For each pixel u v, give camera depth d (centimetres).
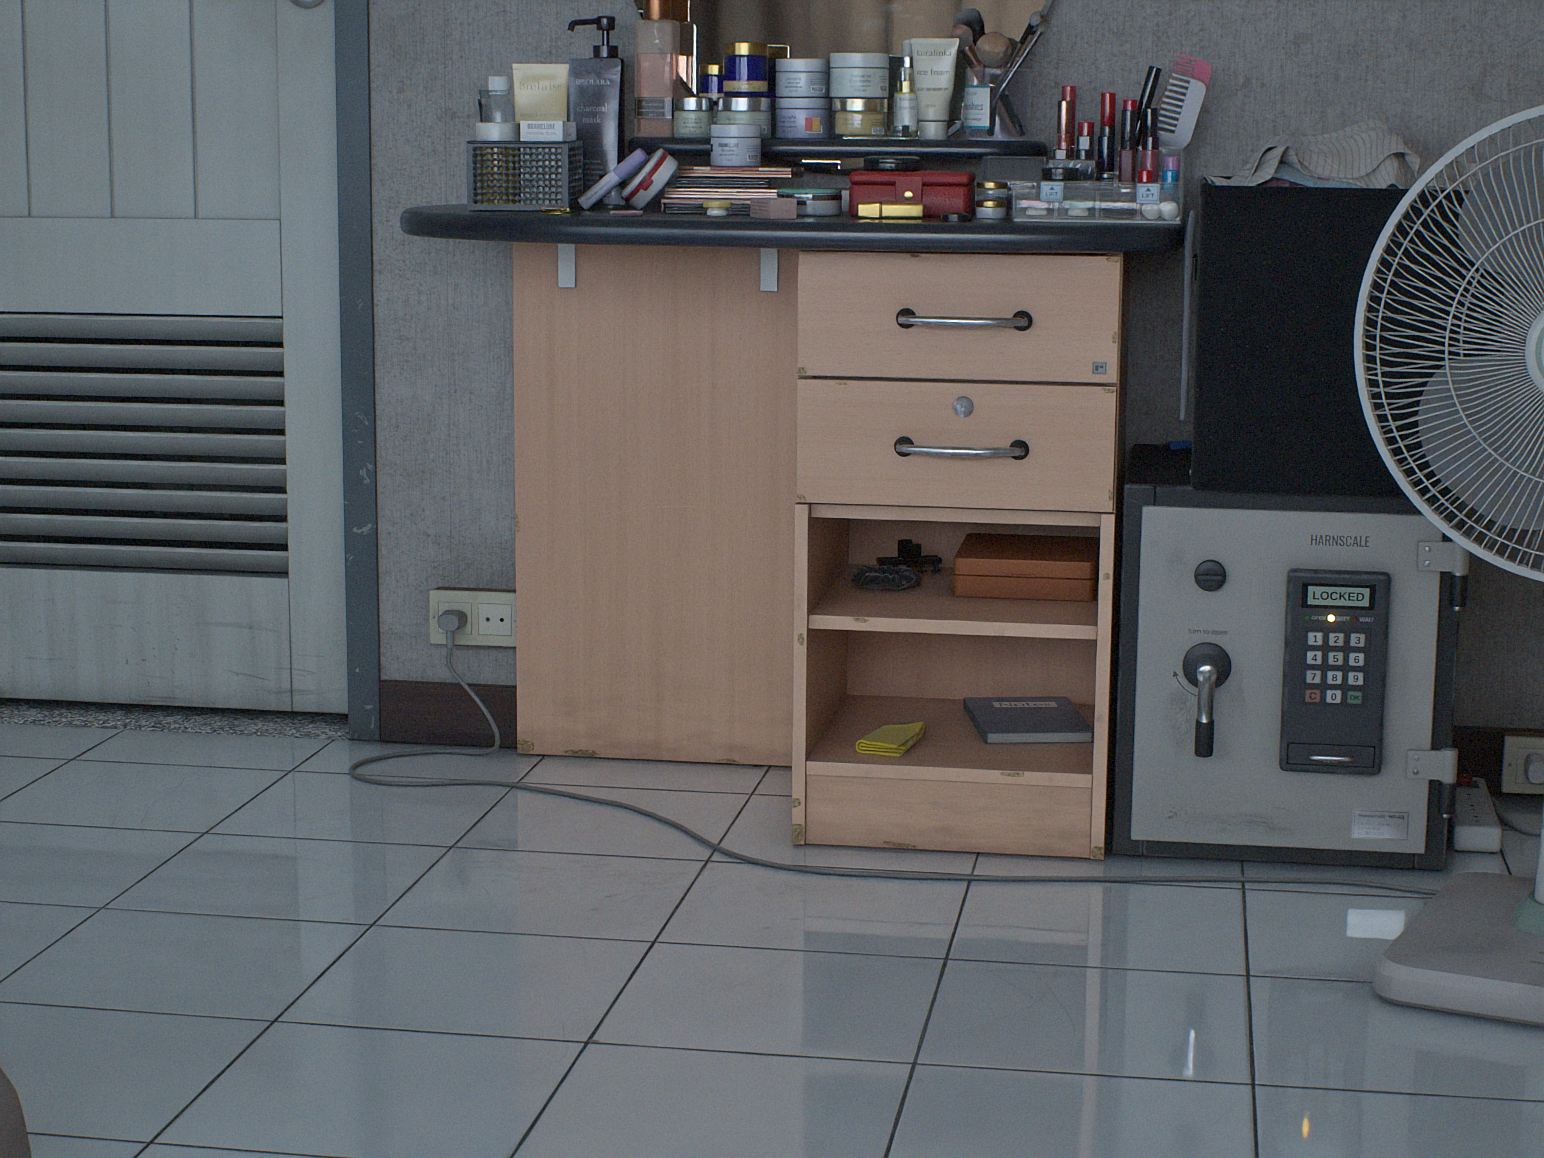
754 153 309.7
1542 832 259.2
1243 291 283.0
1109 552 291.6
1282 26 317.7
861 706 329.4
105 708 367.9
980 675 333.1
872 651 334.8
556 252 332.3
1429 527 286.0
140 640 365.3
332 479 356.6
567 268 332.2
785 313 329.0
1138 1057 236.3
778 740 338.9
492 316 339.9
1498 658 326.9
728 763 341.7
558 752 344.0
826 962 262.2
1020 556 310.8
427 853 299.3
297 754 344.5
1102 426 288.9
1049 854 299.2
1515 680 327.0
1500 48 314.1
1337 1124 220.7
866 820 302.0
